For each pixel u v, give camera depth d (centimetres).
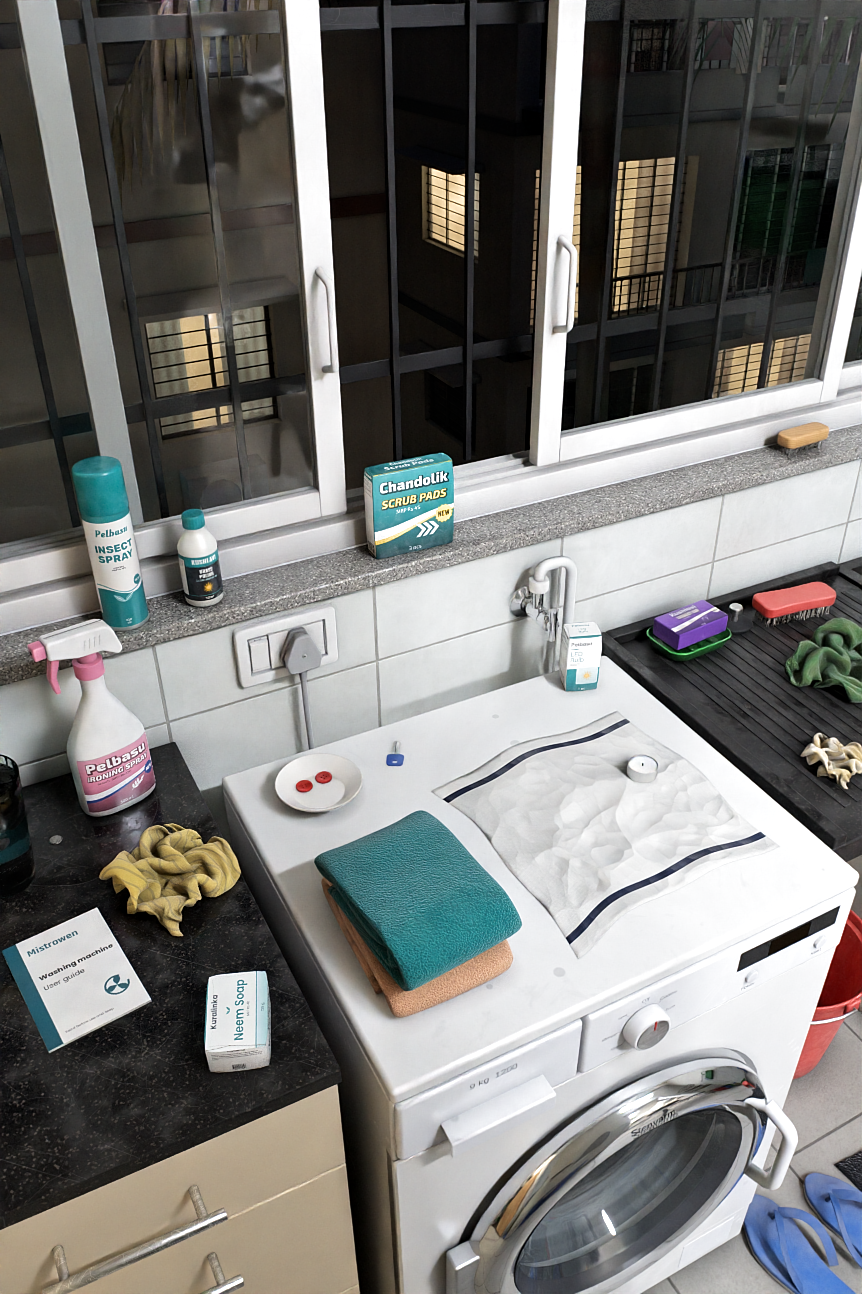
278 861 122.3
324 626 139.2
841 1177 175.9
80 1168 89.1
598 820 127.4
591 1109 116.4
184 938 110.2
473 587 148.8
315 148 115.7
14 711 125.0
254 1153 99.6
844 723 148.5
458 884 106.4
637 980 108.0
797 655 156.9
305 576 137.0
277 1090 95.4
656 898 117.0
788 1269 159.5
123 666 128.9
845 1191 168.4
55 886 116.4
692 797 130.6
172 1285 104.8
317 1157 105.0
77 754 120.1
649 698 147.9
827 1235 163.6
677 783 132.8
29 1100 94.5
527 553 150.3
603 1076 115.5
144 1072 96.9
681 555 165.6
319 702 146.3
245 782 133.8
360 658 145.7
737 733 146.9
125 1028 101.0
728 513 165.8
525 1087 106.8
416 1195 109.6
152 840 118.4
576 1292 134.6
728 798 130.5
